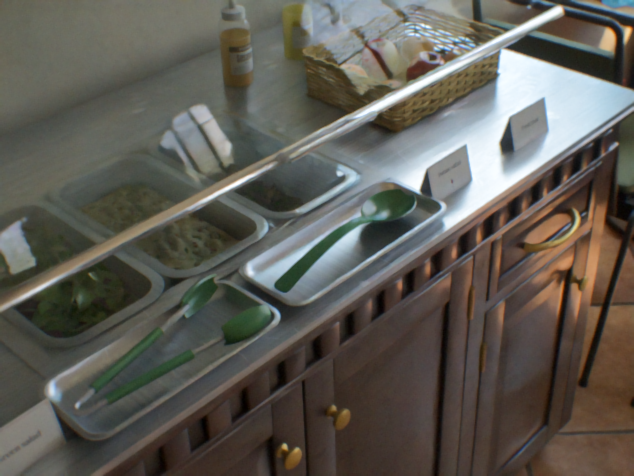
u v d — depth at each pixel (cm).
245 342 105.3
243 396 111.8
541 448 207.4
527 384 176.8
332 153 142.8
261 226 126.1
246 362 105.0
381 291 125.7
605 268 261.3
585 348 234.2
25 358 105.8
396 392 139.5
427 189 134.0
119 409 99.2
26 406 100.0
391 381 137.1
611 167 167.4
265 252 119.7
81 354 106.2
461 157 133.8
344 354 124.4
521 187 136.6
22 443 92.0
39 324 113.6
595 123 149.6
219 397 102.3
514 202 144.4
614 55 184.3
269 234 125.1
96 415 98.5
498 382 167.2
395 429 143.8
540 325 170.7
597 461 204.0
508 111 153.6
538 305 166.6
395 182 133.0
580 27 281.8
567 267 169.5
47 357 105.9
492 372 162.3
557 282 169.9
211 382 102.5
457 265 137.7
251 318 105.7
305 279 117.2
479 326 151.8
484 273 146.0
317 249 118.4
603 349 233.8
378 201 129.3
